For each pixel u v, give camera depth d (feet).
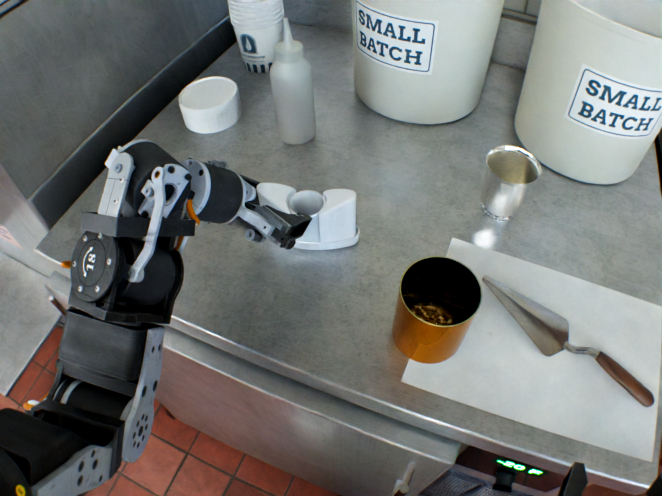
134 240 1.212
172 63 2.725
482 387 1.542
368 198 2.084
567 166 2.076
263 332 1.710
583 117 1.834
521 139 2.265
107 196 1.172
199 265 1.902
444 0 1.780
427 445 1.589
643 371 1.521
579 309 1.699
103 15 2.067
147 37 2.427
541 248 1.883
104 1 2.033
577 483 0.971
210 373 1.864
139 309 1.229
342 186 2.134
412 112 2.322
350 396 1.606
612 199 2.039
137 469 4.108
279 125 2.252
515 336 1.650
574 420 1.441
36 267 3.012
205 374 1.921
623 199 2.038
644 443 1.360
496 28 2.054
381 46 2.087
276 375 1.778
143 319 1.223
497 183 1.794
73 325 1.142
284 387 1.748
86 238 1.162
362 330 1.699
